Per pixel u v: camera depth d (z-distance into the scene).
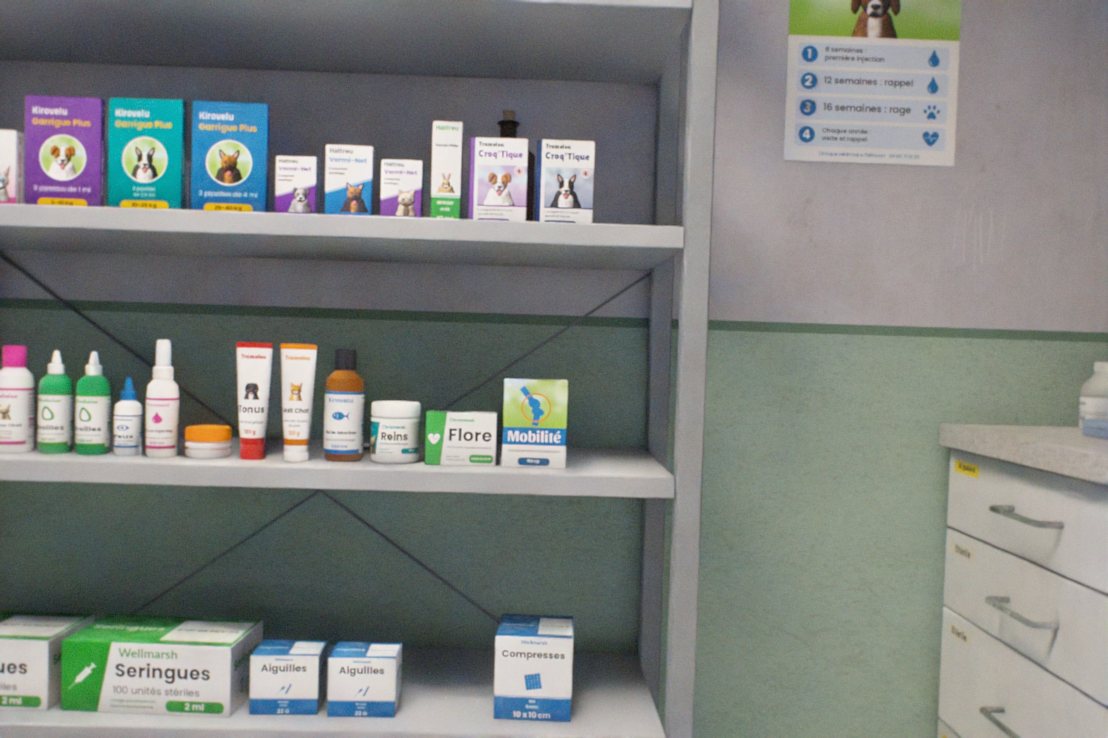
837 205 1.590
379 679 1.284
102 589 1.587
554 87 1.573
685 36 1.574
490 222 1.220
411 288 1.580
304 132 1.567
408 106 1.569
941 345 1.602
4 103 1.555
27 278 1.566
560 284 1.585
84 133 1.288
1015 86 1.589
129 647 1.270
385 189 1.297
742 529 1.606
